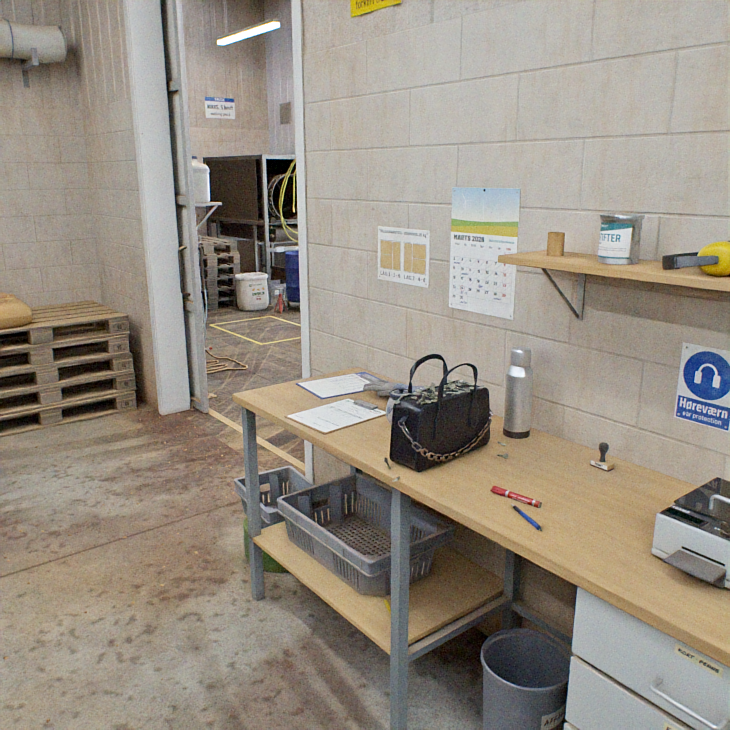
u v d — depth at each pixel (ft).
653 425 6.288
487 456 6.631
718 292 5.621
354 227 9.343
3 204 16.976
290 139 35.216
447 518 8.818
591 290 6.569
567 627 7.517
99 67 16.063
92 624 8.827
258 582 9.235
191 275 16.008
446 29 7.456
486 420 6.787
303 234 10.298
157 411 16.772
